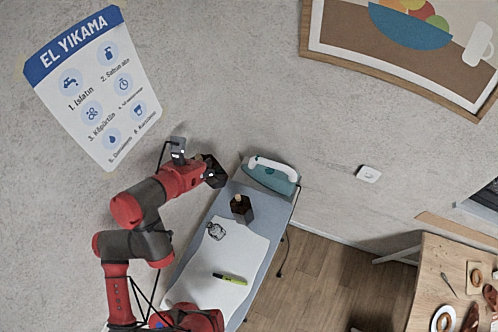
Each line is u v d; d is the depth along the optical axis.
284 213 0.789
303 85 0.550
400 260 1.325
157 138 0.476
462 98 0.313
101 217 0.359
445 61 0.282
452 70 0.285
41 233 0.208
